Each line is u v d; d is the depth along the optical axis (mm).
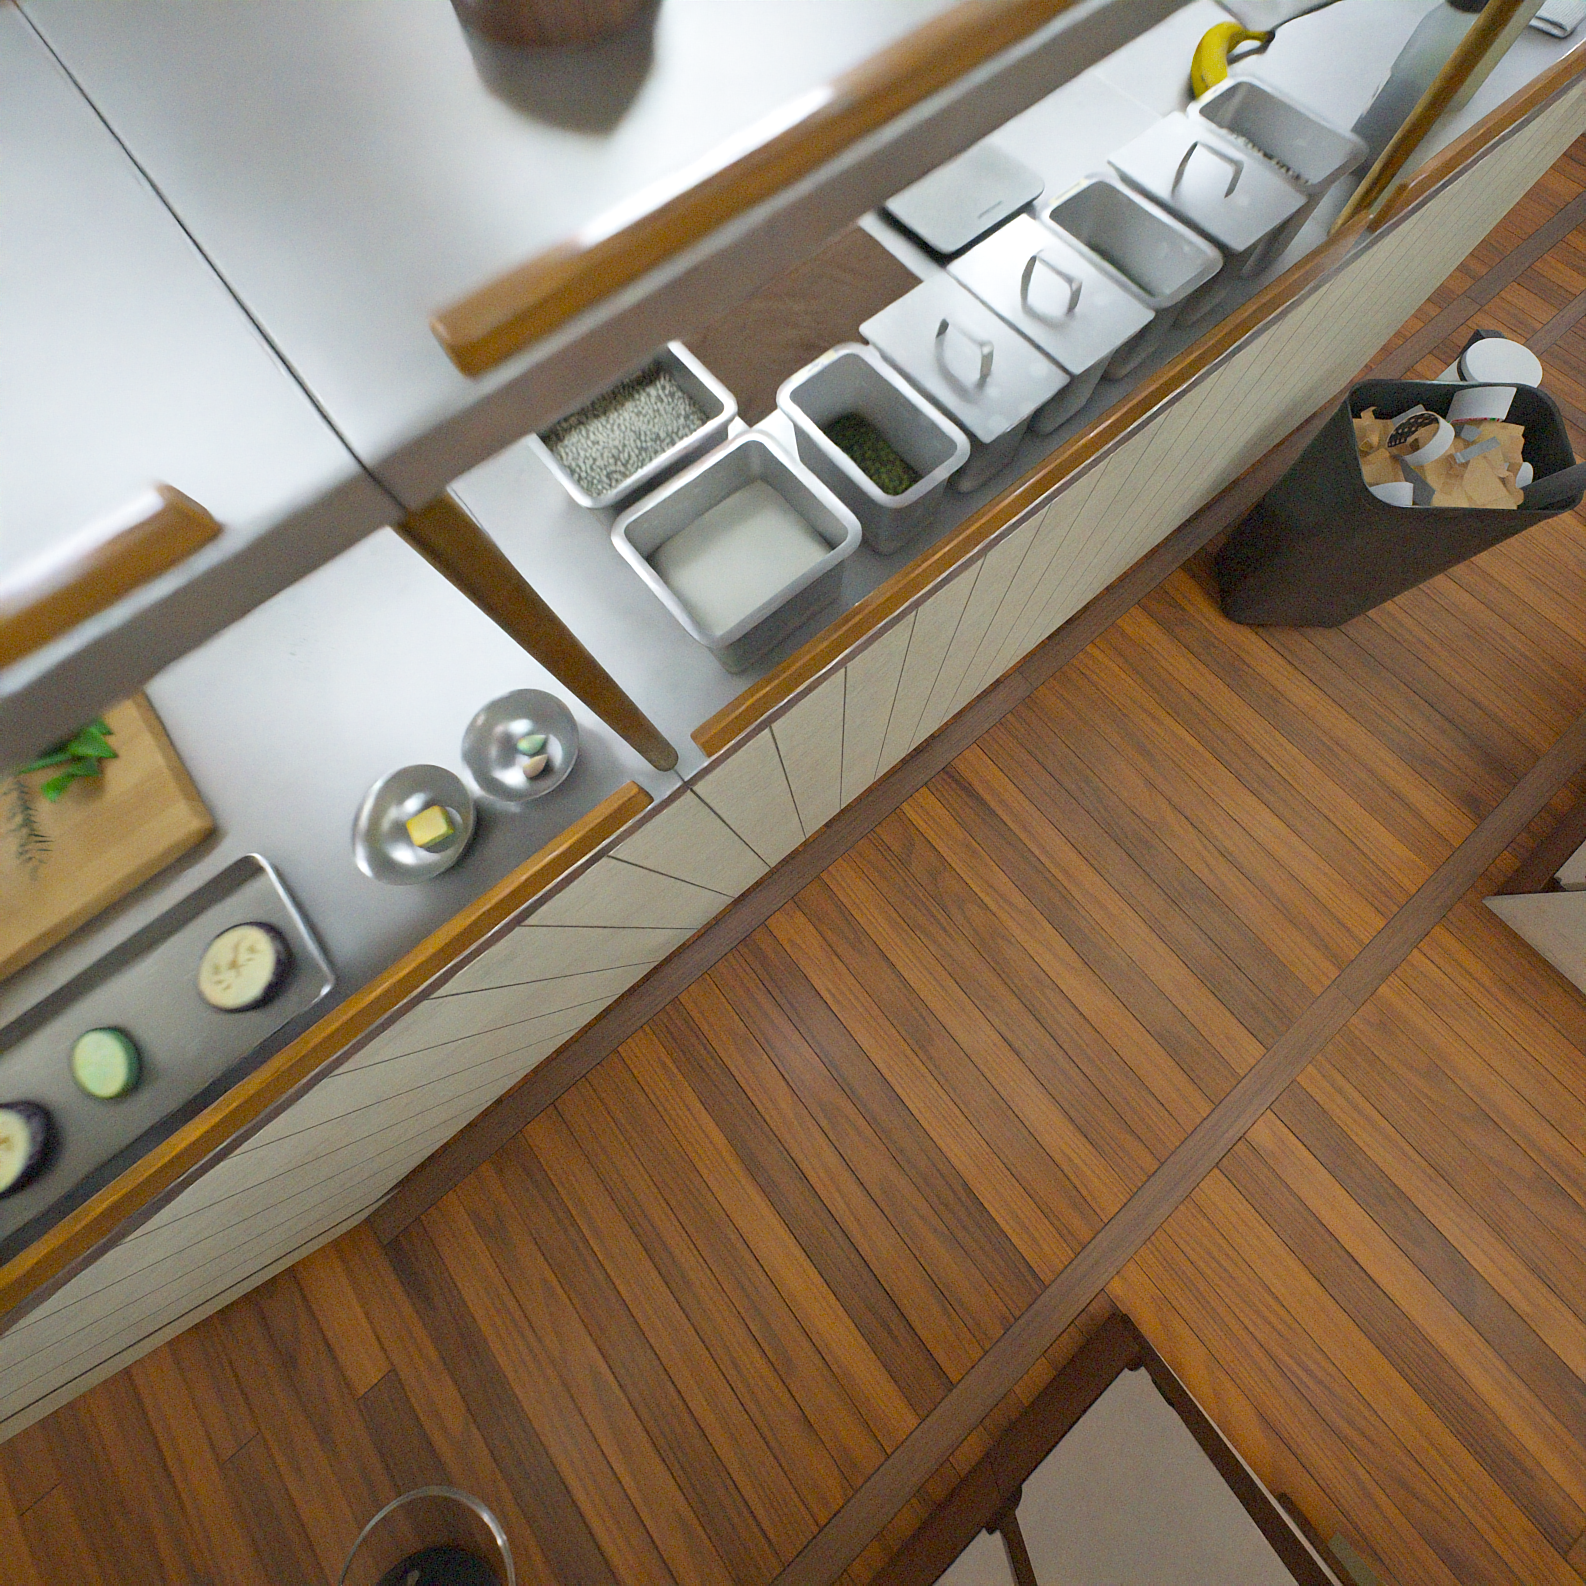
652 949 1143
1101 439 637
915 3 234
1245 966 1379
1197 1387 1178
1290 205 615
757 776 729
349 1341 1234
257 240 209
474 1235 1278
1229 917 1408
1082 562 1074
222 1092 516
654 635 619
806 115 196
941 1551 1062
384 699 608
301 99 228
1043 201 767
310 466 183
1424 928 1390
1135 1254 1239
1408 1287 1212
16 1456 1198
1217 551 1639
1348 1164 1271
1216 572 1646
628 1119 1329
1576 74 803
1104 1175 1277
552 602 633
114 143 225
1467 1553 1104
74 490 183
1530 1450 1140
